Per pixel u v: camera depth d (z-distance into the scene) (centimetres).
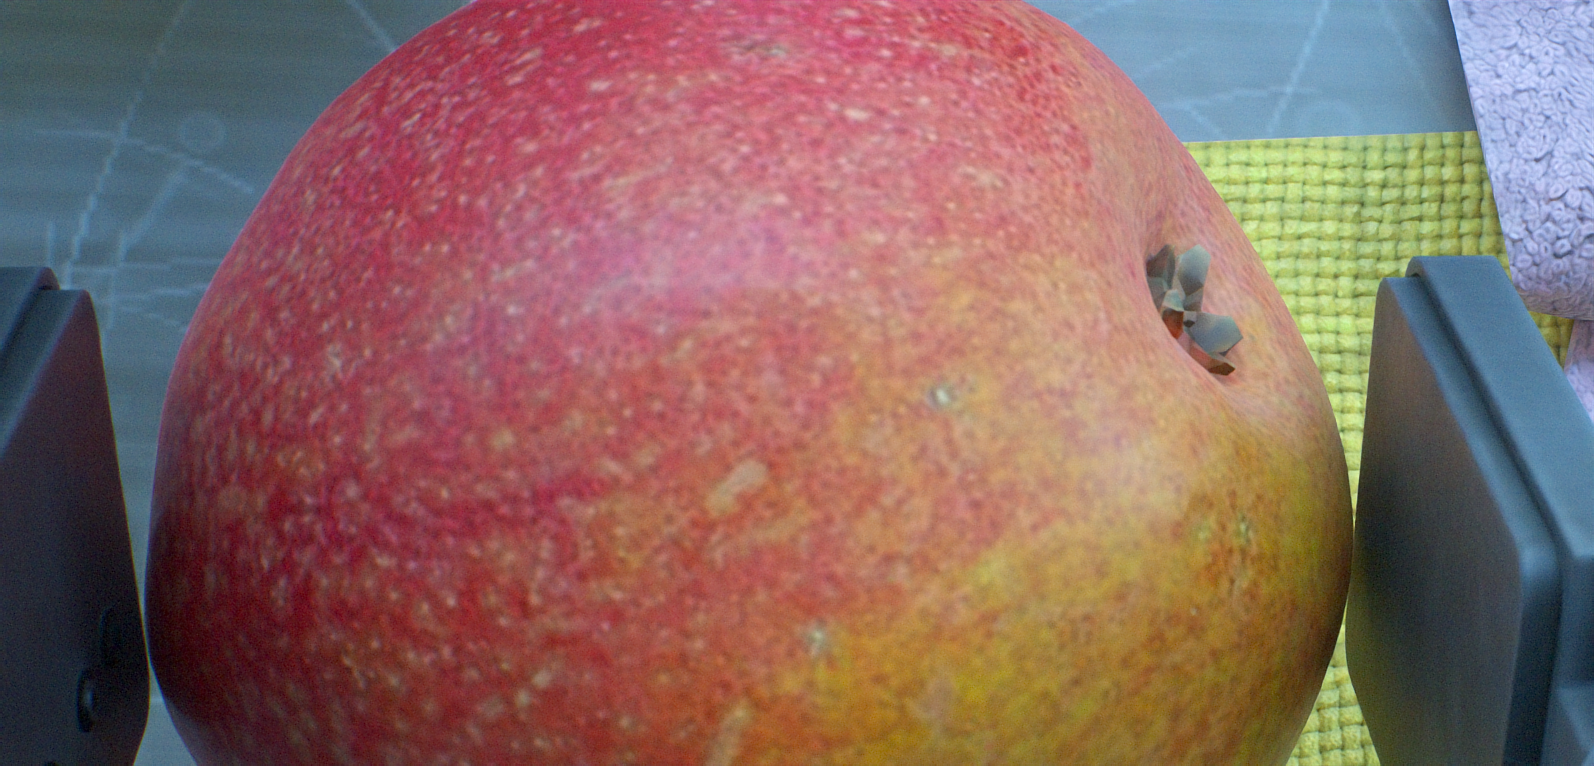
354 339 14.8
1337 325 22.2
